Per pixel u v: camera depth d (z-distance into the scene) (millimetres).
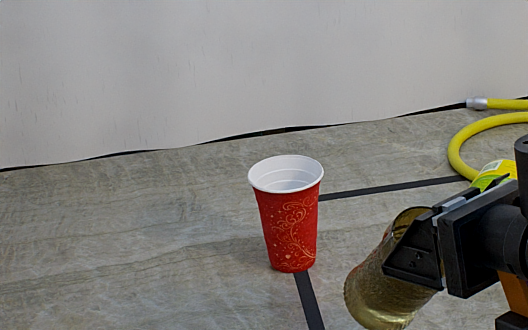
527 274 1235
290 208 1560
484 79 1929
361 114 1913
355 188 1764
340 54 1873
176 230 1709
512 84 1933
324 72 1884
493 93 1937
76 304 1587
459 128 1880
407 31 1876
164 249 1674
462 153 1821
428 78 1915
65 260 1669
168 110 1868
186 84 1857
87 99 1850
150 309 1568
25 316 1574
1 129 1855
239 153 1866
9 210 1781
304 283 1589
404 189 1753
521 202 1205
